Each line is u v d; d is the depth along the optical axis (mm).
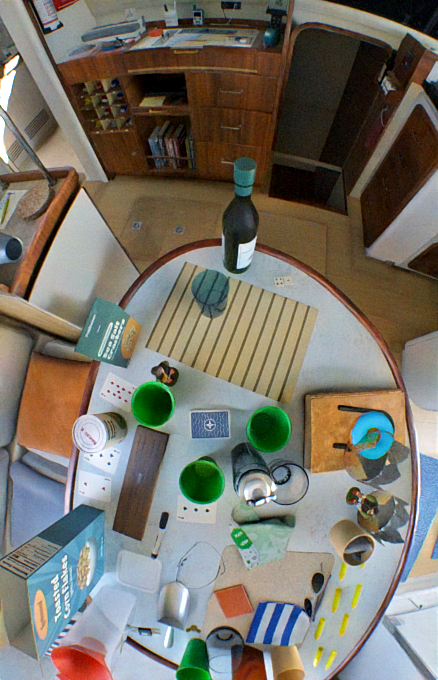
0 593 192
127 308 591
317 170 2486
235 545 448
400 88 749
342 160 1643
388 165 1035
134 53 716
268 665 342
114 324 441
